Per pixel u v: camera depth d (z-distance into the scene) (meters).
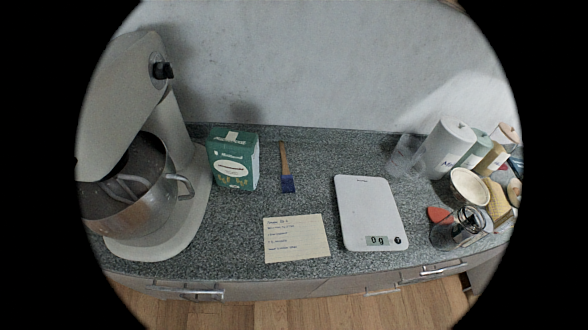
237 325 0.987
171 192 0.336
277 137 0.648
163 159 0.402
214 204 0.482
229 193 0.509
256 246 0.430
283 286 0.652
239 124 0.604
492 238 0.506
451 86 0.560
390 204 0.528
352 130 0.658
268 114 0.597
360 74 0.521
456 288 1.228
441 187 0.619
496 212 0.538
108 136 0.222
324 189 0.556
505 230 0.487
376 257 0.445
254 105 0.569
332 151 0.665
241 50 0.452
